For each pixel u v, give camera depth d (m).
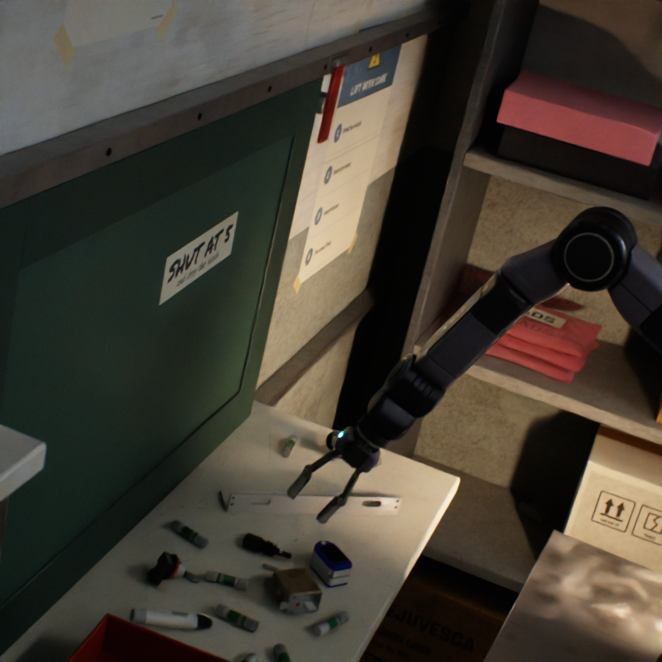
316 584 1.558
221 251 1.608
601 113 2.246
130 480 1.568
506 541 2.626
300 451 1.906
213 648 1.452
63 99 1.156
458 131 2.629
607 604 1.712
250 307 1.799
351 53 1.831
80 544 1.469
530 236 2.644
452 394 2.812
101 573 1.532
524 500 2.752
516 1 2.265
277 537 1.685
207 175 1.468
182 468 1.733
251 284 1.769
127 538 1.608
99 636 1.376
